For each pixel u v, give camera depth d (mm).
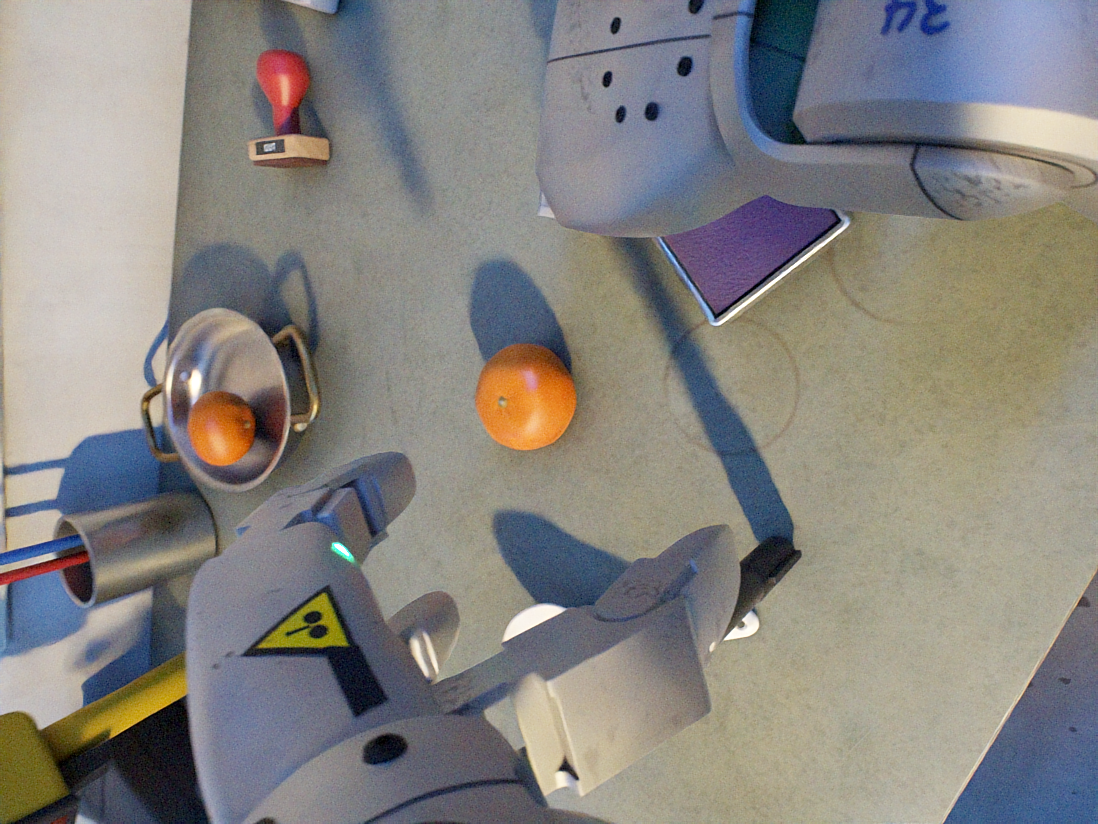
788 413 300
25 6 427
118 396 573
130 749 607
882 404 278
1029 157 105
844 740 307
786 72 146
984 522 264
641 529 350
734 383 311
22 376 510
